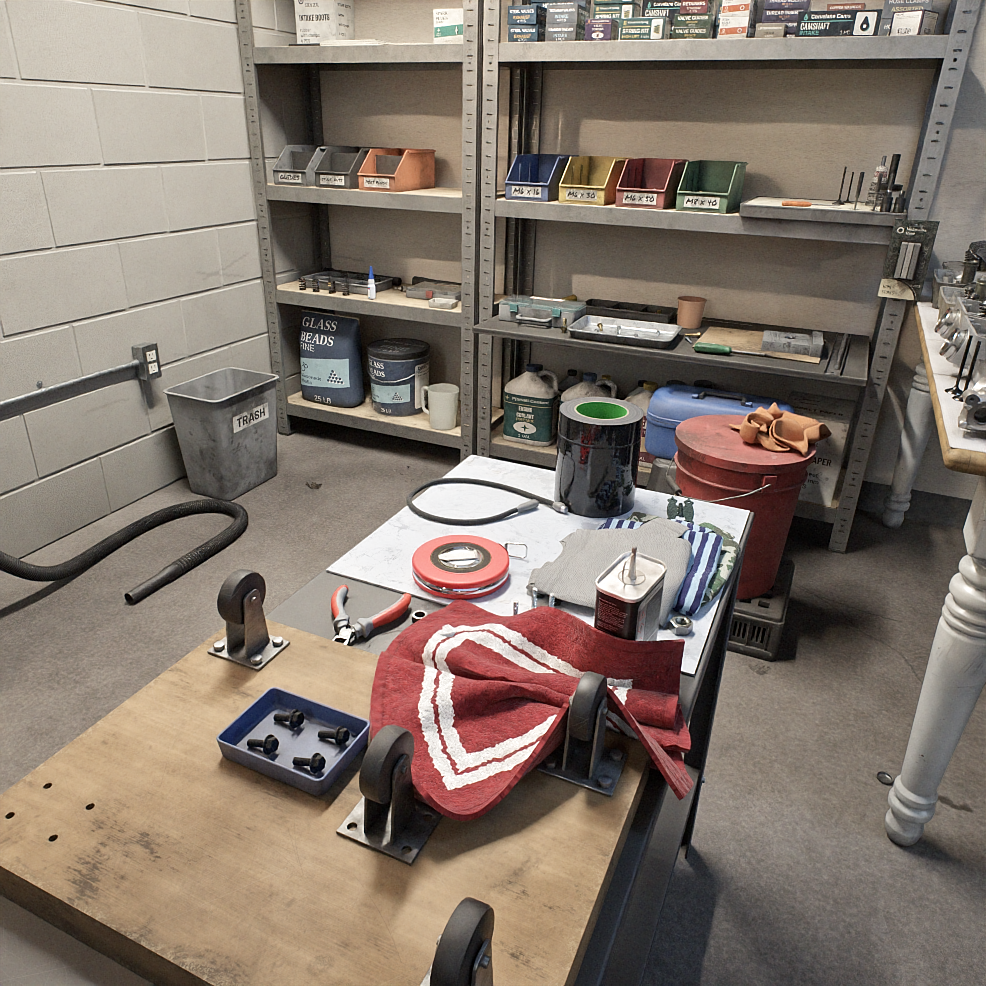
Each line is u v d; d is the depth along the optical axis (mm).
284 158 2707
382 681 679
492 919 416
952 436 1099
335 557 2232
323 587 889
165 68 2303
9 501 2117
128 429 2436
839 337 2353
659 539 936
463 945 386
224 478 2499
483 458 1234
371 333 3164
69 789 570
